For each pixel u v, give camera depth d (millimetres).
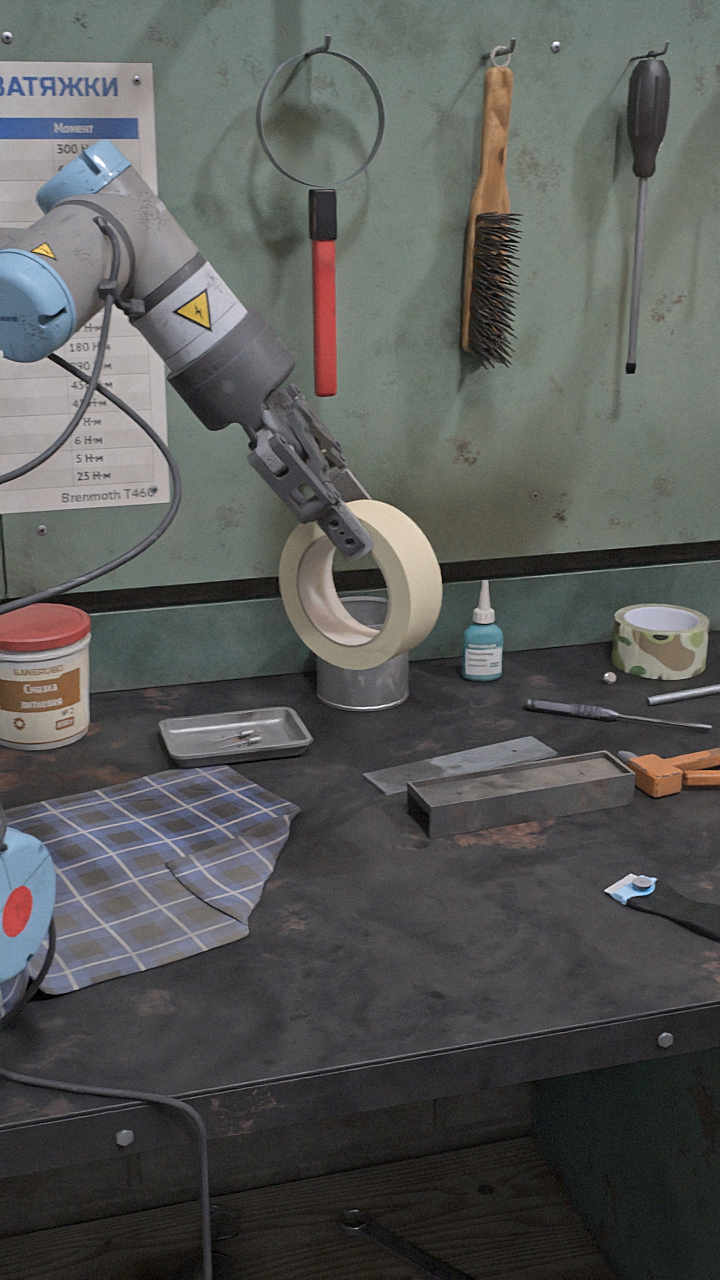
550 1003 1038
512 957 1094
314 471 958
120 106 1375
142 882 1195
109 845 1254
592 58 1486
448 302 1527
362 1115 1895
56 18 1336
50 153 1371
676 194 1559
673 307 1601
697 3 1498
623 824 1298
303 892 1183
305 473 928
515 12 1450
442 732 1486
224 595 1611
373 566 1601
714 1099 1446
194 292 924
